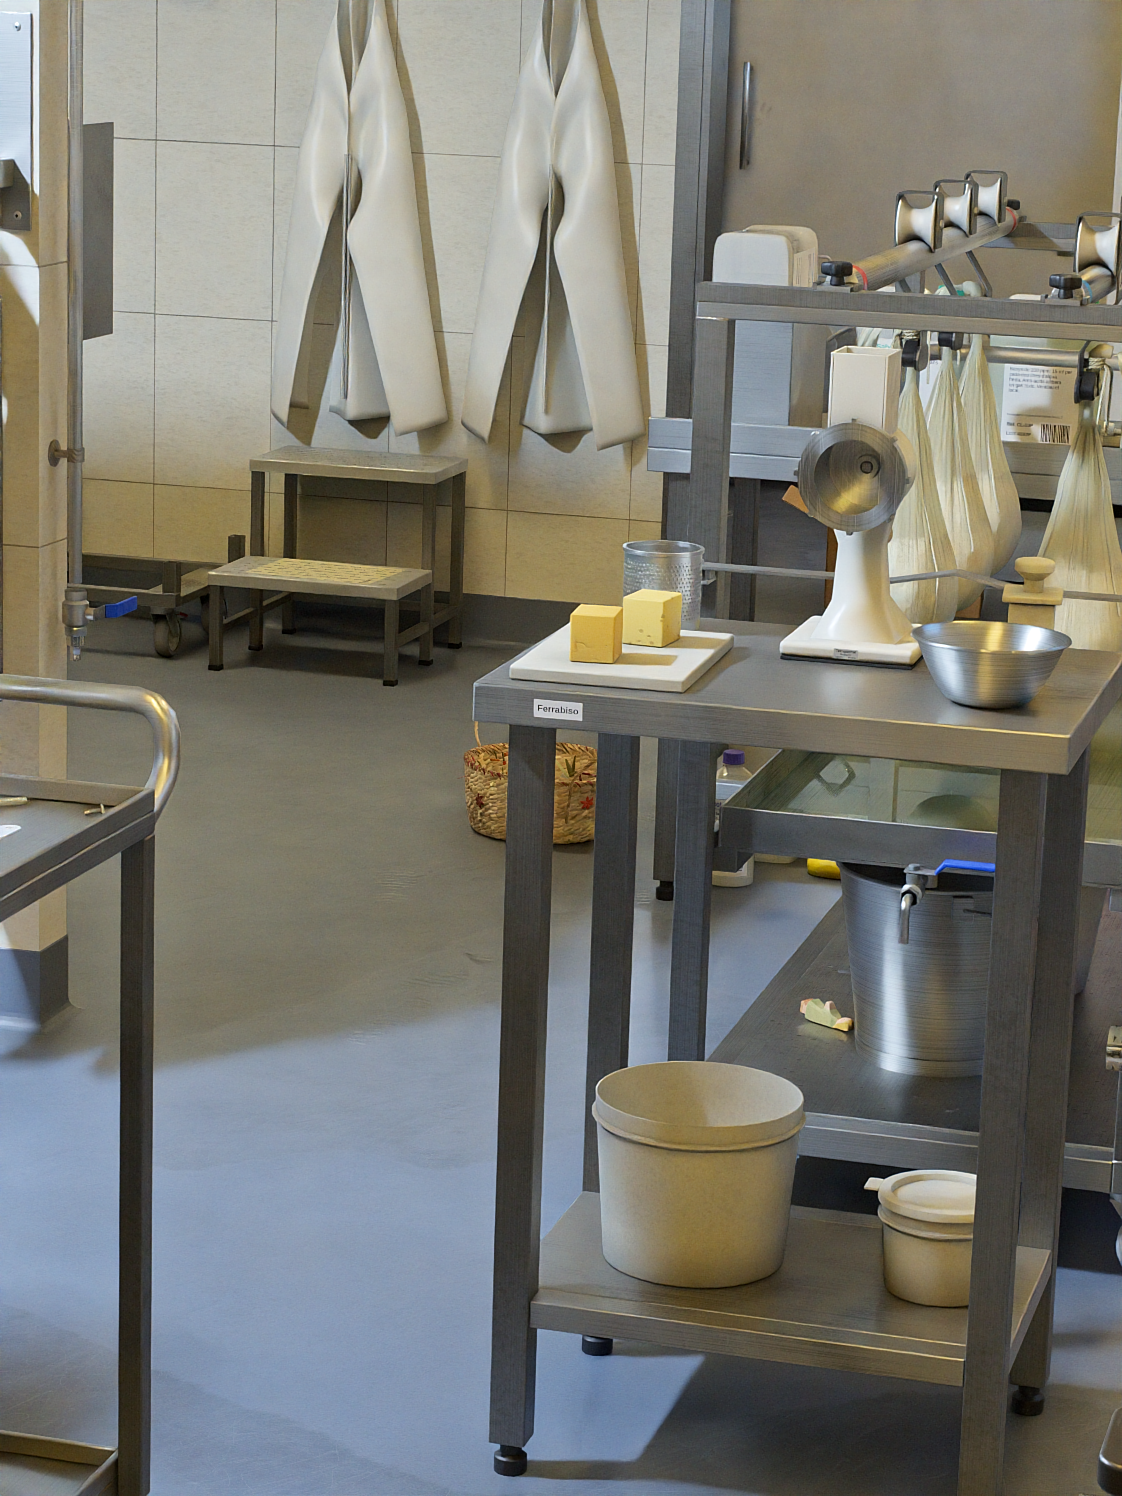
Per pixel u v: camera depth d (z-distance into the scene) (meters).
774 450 5.813
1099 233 4.374
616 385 7.899
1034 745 3.408
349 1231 4.453
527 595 8.166
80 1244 4.379
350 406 8.069
